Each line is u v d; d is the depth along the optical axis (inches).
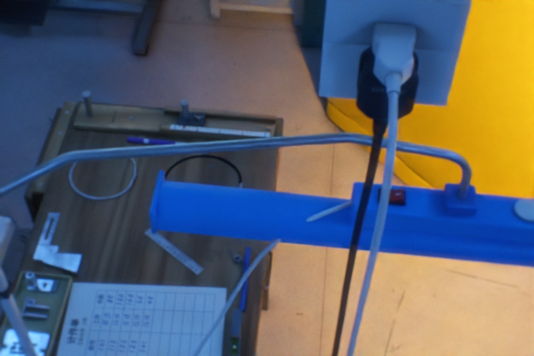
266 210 34.62
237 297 62.26
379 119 21.27
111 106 74.42
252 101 117.10
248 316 61.21
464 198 33.09
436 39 20.23
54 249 64.82
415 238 34.26
